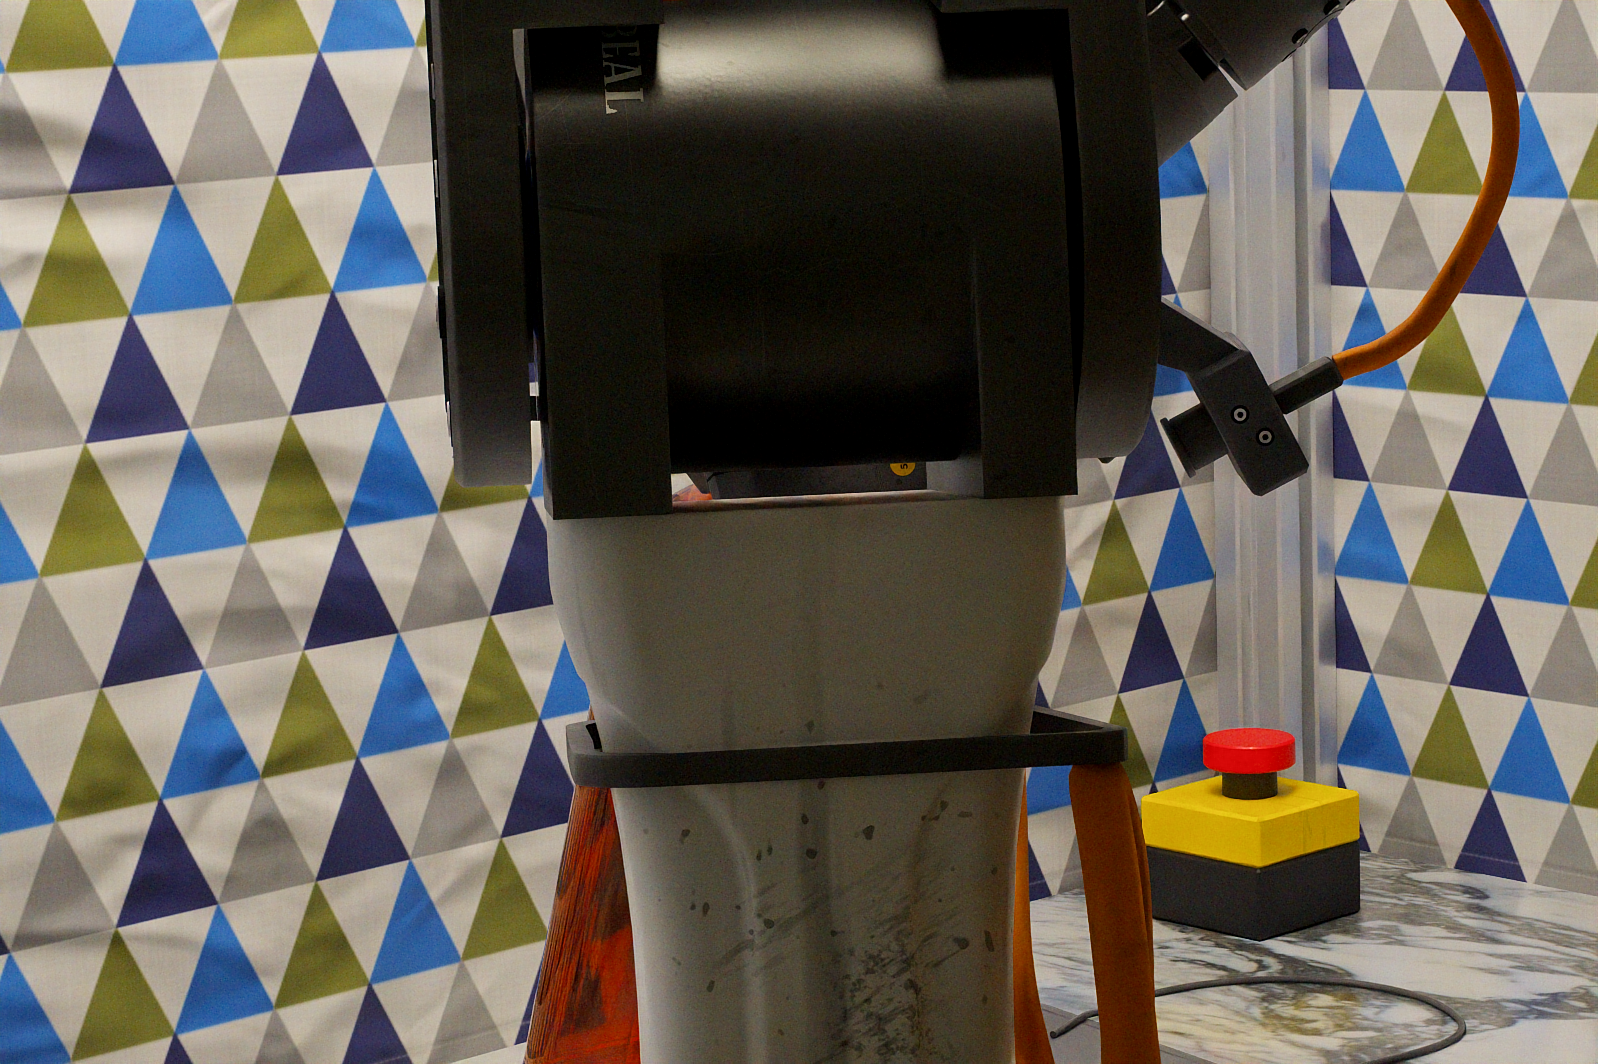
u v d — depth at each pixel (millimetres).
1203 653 1835
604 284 493
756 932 500
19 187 1387
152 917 1454
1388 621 1813
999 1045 507
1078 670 1779
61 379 1406
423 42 1499
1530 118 1717
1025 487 498
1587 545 1725
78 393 1412
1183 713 1829
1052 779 1774
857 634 500
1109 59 500
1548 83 1707
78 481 1415
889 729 500
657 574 497
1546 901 1741
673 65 500
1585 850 1748
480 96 493
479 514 1539
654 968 505
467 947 1556
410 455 1514
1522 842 1773
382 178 1493
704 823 501
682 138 495
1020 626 502
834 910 501
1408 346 1015
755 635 499
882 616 500
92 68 1403
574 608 501
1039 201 497
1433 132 1757
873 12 510
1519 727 1766
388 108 1491
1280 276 1786
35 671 1411
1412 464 1790
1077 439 516
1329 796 1718
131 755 1441
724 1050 502
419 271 1508
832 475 838
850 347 500
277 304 1466
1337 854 1719
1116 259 498
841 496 541
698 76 499
